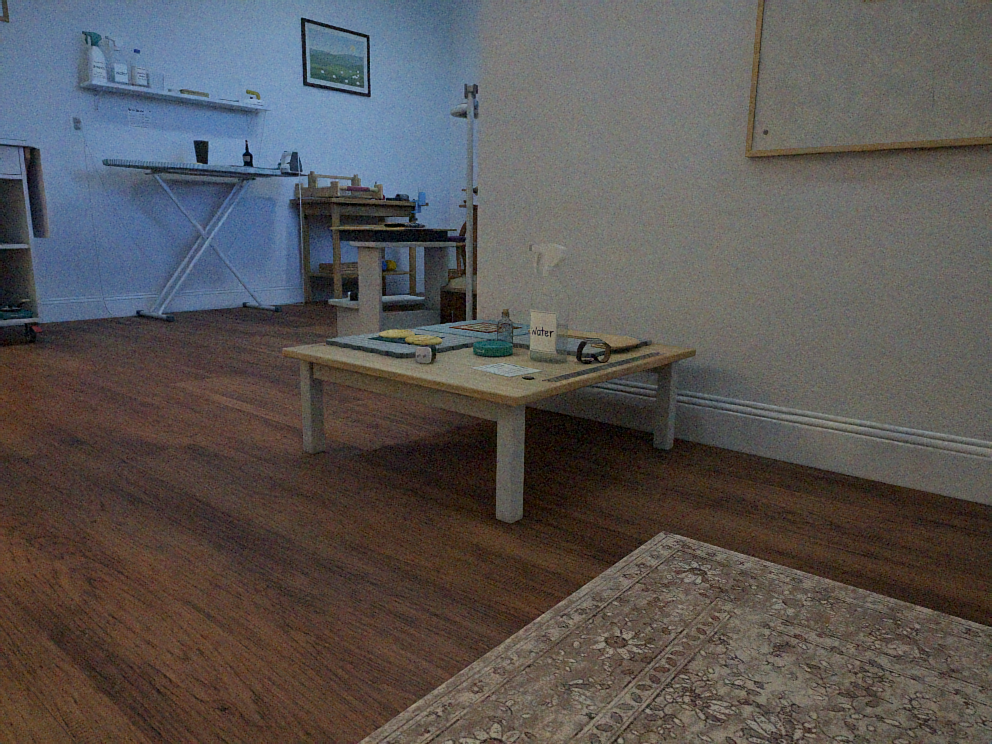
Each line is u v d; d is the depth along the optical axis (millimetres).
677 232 1901
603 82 1976
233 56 4676
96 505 1456
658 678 909
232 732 811
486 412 1399
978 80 1420
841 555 1275
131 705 855
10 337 3537
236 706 855
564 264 2151
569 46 2028
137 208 4361
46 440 1883
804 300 1716
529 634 1003
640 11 1876
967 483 1540
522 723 823
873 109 1545
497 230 2299
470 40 5939
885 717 842
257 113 4860
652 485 1610
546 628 1019
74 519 1386
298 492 1540
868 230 1604
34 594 1106
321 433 1807
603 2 1940
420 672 925
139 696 871
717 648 976
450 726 817
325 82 5209
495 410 1382
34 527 1348
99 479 1603
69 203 4078
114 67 4048
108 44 4029
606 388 2106
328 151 5330
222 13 4581
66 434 1938
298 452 1811
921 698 877
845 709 855
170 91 4306
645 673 919
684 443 1930
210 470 1670
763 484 1626
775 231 1736
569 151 2080
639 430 2048
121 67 4070
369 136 5593
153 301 4501
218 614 1056
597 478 1650
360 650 971
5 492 1519
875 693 885
